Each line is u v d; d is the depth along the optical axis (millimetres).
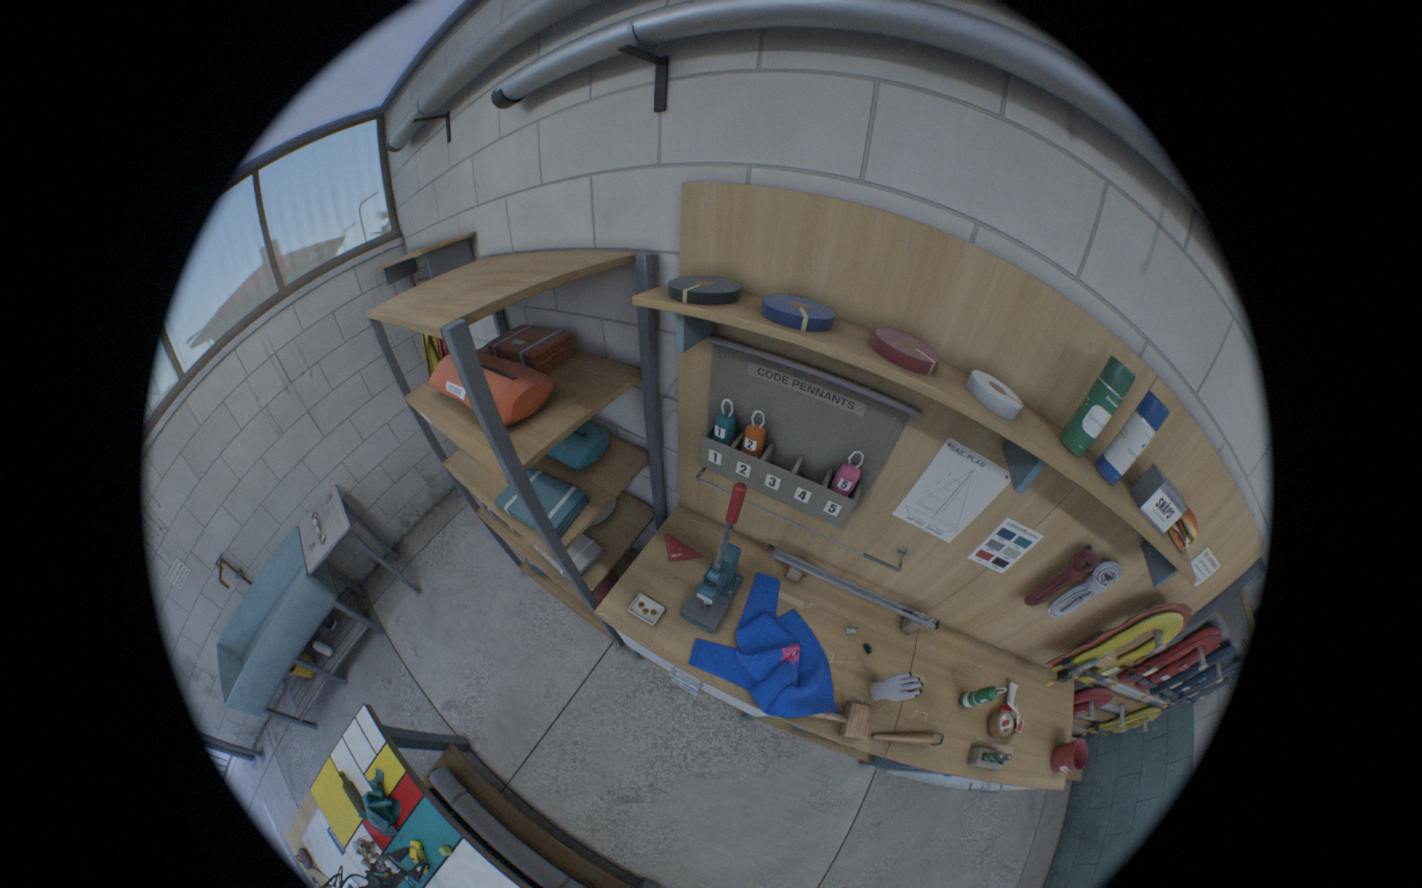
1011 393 418
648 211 612
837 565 1102
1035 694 744
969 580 814
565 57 259
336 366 1090
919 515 784
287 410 845
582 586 1050
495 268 676
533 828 820
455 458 1155
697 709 1503
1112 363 244
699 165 487
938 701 813
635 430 1209
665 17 172
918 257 420
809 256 526
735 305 568
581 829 976
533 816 972
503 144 552
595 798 1113
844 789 1173
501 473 647
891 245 432
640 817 1070
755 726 1447
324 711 887
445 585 1796
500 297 444
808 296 585
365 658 1284
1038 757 554
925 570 893
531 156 572
